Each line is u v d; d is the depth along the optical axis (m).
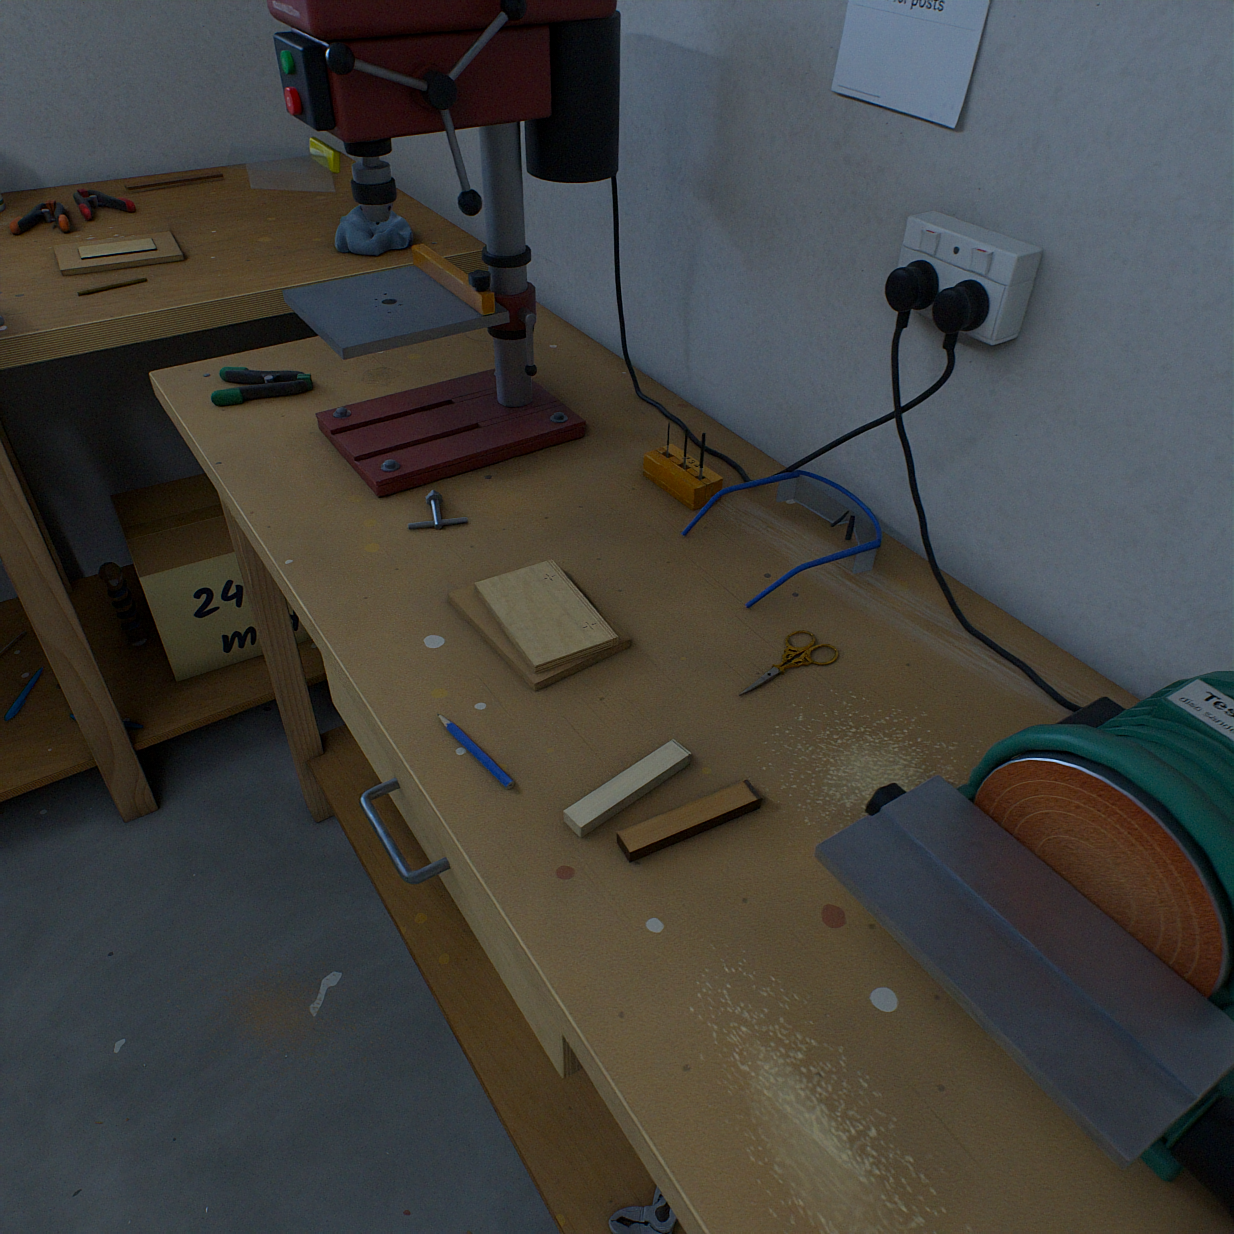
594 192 1.288
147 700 1.784
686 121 1.090
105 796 1.816
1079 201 0.747
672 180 1.145
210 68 1.749
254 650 1.870
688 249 1.162
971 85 0.790
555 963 0.627
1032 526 0.882
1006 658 0.862
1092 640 0.869
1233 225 0.665
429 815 0.743
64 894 1.653
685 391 1.265
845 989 0.617
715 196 1.091
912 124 0.848
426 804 0.739
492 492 1.063
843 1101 0.564
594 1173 1.178
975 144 0.804
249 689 1.811
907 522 1.010
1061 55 0.724
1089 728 0.530
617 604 0.915
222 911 1.631
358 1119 1.377
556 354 1.340
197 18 1.701
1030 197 0.779
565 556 0.973
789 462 1.137
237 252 1.476
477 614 0.886
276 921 1.617
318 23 0.809
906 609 0.917
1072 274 0.771
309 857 1.716
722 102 1.033
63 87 1.651
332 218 1.608
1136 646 0.834
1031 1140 0.550
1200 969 0.497
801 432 1.102
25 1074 1.421
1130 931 0.526
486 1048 1.293
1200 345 0.709
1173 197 0.691
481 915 0.754
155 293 1.345
